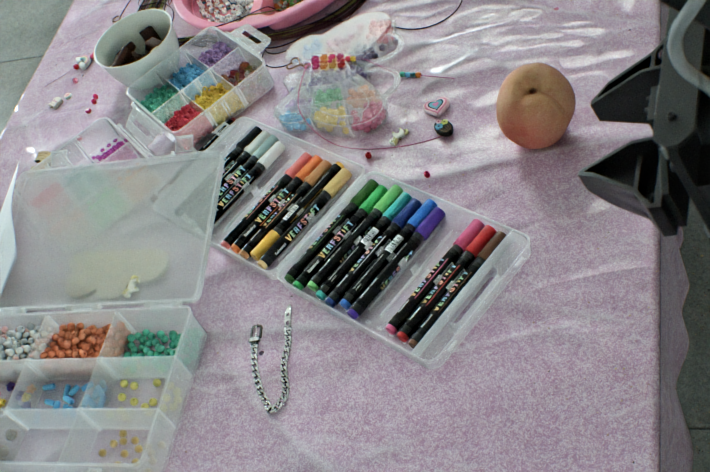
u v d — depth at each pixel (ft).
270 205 3.405
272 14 4.177
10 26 10.113
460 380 2.770
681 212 1.635
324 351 2.993
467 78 3.550
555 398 2.637
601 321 2.738
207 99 3.919
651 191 1.673
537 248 2.969
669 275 3.054
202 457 2.898
